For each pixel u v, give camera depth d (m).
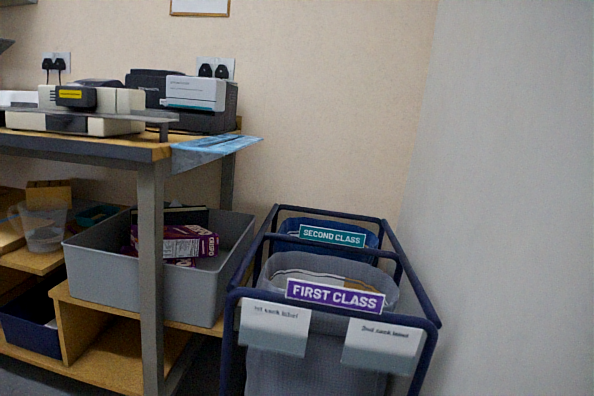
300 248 1.019
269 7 1.129
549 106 0.438
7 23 1.312
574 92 0.382
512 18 0.553
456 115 0.804
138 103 0.763
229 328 0.693
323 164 1.247
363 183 1.240
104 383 0.913
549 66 0.440
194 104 0.959
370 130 1.184
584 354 0.313
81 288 0.824
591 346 0.305
